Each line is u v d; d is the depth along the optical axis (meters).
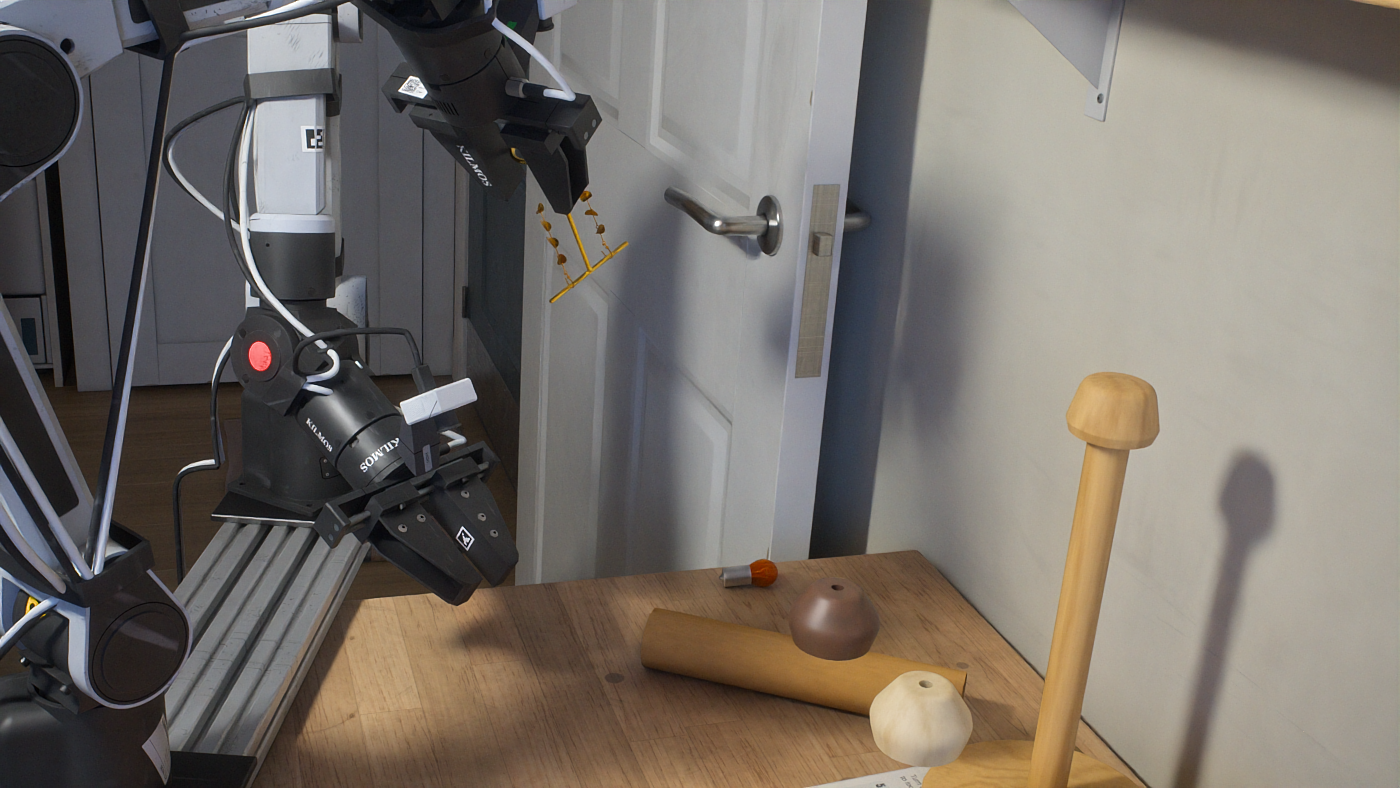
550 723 1.016
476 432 3.397
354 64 3.378
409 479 1.027
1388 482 0.801
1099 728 1.076
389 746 0.978
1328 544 0.846
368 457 1.016
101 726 0.781
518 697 1.042
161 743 0.816
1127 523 1.031
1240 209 0.903
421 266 3.586
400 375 3.697
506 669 1.075
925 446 1.315
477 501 1.045
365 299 1.180
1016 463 1.169
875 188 1.386
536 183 2.066
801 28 1.225
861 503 1.450
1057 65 1.085
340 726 0.995
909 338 1.334
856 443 1.455
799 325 1.284
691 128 1.485
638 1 1.610
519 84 0.892
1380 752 0.816
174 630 0.780
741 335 1.390
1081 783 0.963
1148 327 0.997
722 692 1.066
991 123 1.179
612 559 1.834
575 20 1.843
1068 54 1.017
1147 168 0.989
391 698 1.030
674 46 1.516
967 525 1.249
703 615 1.167
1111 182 1.029
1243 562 0.917
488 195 3.212
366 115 3.426
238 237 3.437
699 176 1.474
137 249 0.713
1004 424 1.183
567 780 0.957
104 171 3.288
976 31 1.194
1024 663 1.133
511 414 3.084
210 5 0.725
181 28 0.707
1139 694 1.028
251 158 3.382
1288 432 0.873
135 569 0.746
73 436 3.223
